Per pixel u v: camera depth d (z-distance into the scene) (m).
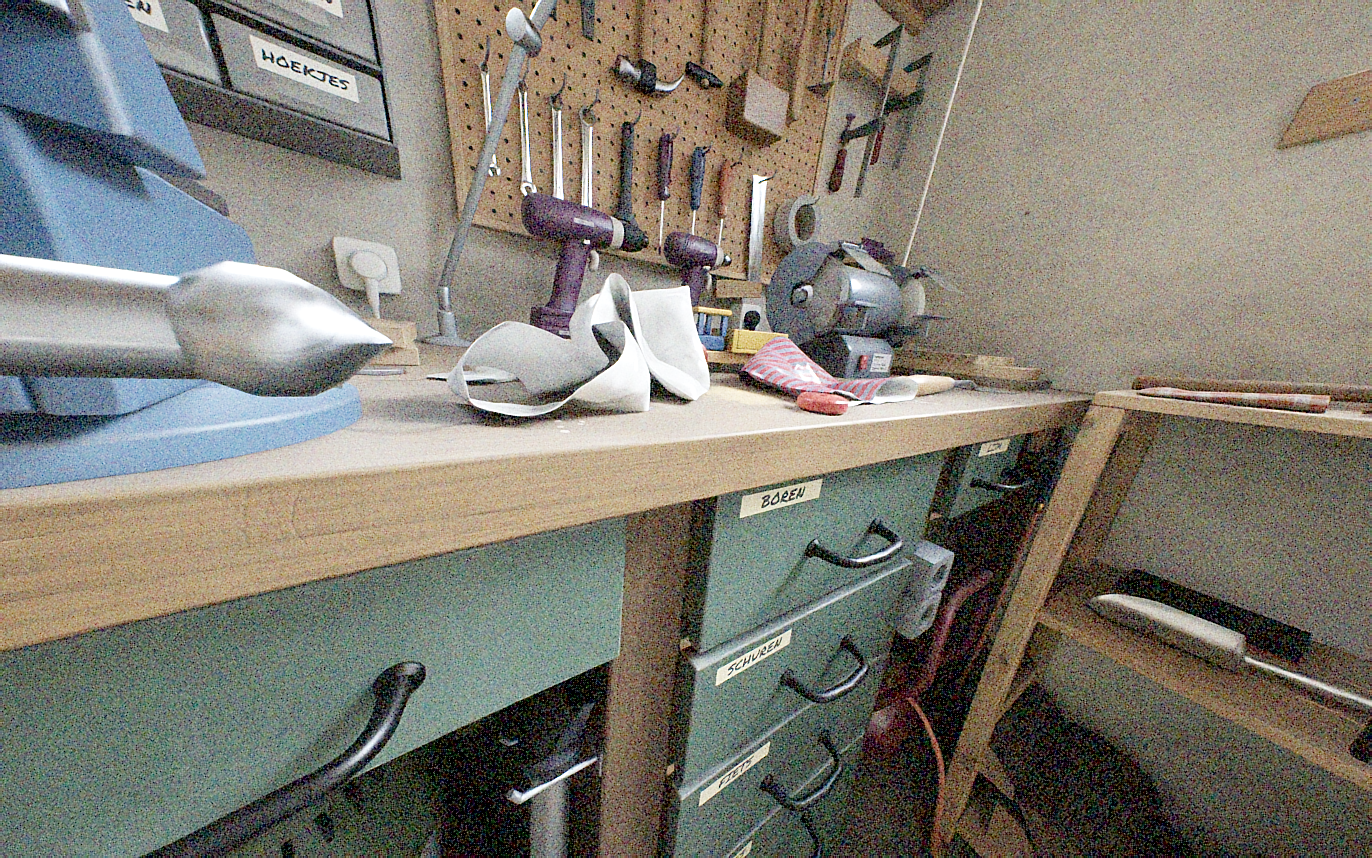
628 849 0.395
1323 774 0.687
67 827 0.155
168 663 0.153
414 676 0.200
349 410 0.192
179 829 0.172
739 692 0.386
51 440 0.119
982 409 0.460
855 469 0.386
